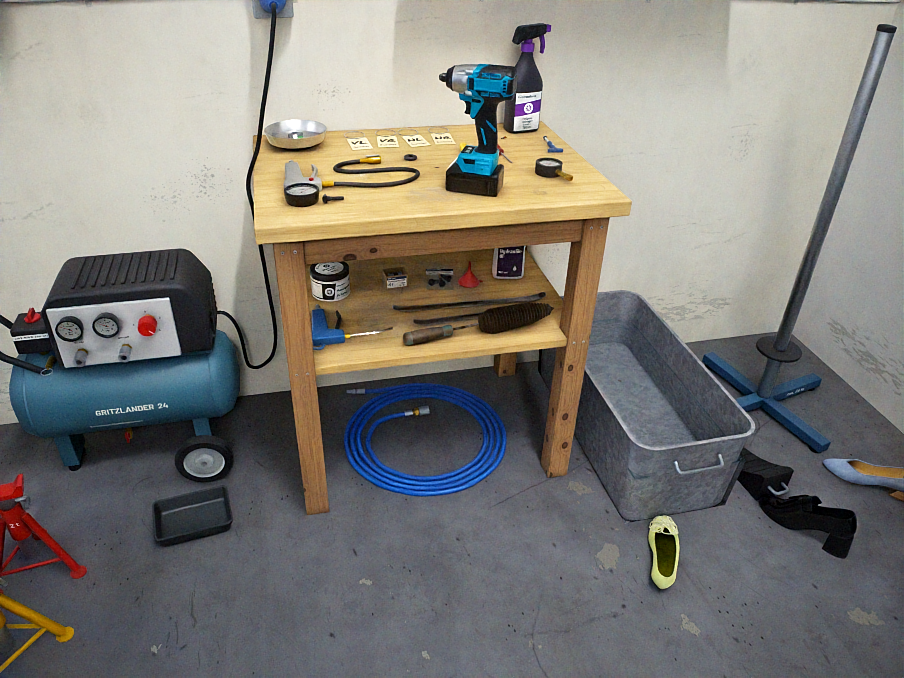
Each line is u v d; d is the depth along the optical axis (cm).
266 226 131.9
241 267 195.6
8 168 166.9
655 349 216.3
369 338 165.9
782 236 234.1
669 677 145.8
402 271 188.3
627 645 151.8
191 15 158.2
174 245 187.5
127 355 162.8
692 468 173.1
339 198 142.1
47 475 188.8
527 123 180.5
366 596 160.7
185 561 167.1
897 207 205.4
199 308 166.5
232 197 184.0
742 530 179.4
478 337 167.5
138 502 182.0
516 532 177.4
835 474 196.2
